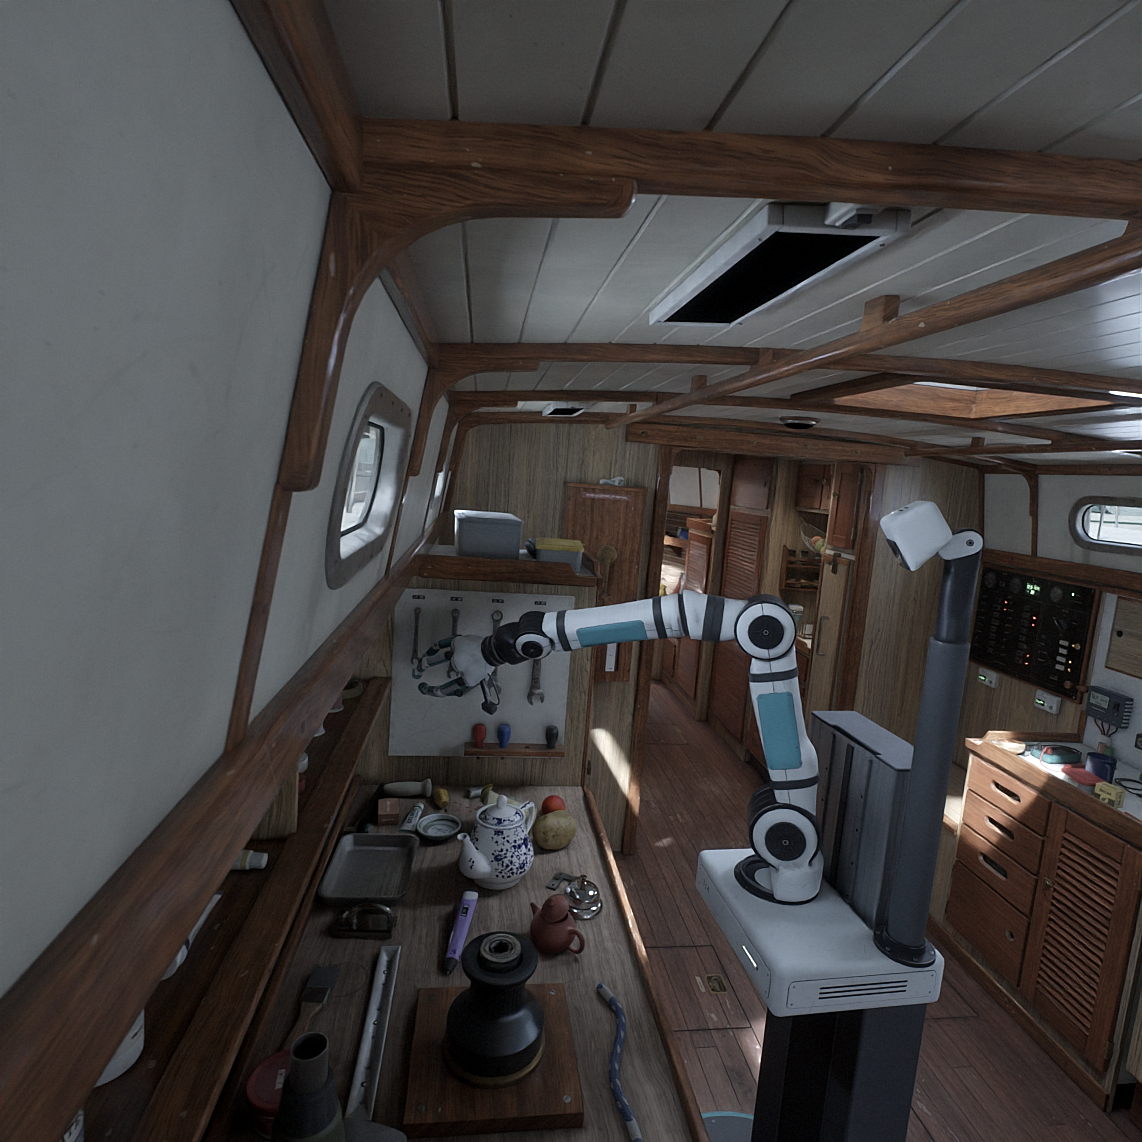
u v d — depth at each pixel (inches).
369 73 13.47
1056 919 84.35
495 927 47.93
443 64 13.23
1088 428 75.60
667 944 99.35
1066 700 106.52
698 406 86.74
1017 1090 79.11
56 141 6.56
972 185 17.35
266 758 17.78
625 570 110.91
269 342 13.59
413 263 25.99
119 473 9.04
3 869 8.39
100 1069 10.19
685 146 16.17
